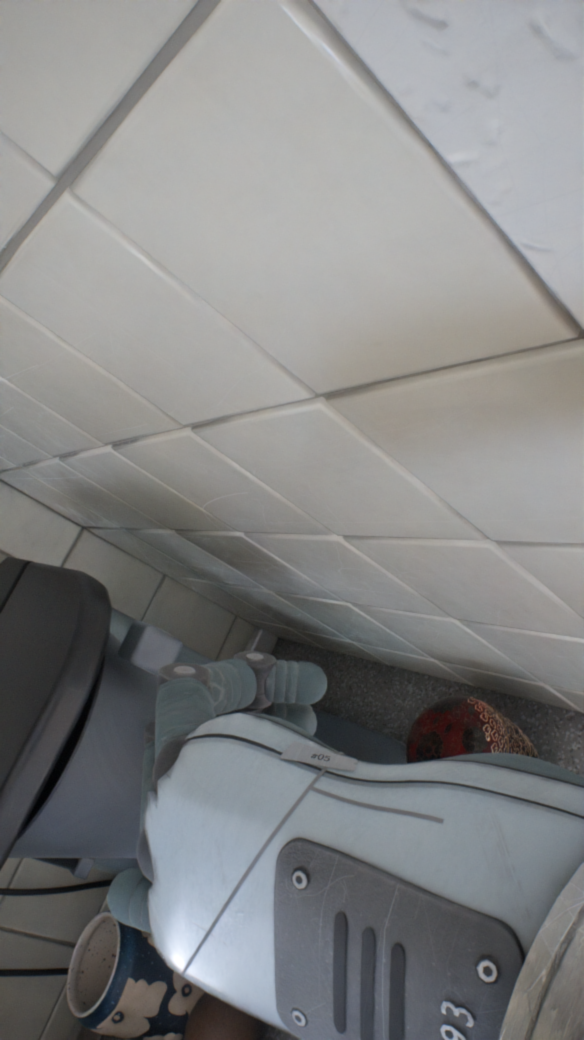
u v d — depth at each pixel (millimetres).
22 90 169
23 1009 689
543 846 99
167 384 294
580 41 106
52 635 409
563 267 147
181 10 130
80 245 223
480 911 97
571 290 151
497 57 113
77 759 377
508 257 152
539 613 354
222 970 126
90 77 155
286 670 191
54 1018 706
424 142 137
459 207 145
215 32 132
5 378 382
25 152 190
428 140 137
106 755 391
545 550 282
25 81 165
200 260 202
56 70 158
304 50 127
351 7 116
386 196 150
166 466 401
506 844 101
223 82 141
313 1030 114
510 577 326
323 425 265
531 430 208
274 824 118
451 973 96
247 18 126
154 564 742
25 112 175
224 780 125
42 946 700
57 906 708
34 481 614
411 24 114
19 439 496
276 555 479
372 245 166
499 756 118
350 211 159
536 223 139
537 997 84
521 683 512
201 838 125
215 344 244
